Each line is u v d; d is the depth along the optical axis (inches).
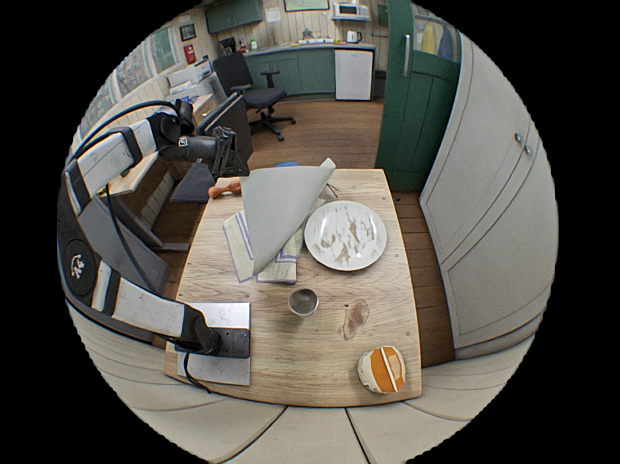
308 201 21.39
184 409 7.53
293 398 13.43
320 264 20.28
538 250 15.16
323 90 103.94
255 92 78.49
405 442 4.51
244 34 86.89
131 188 32.86
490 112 22.19
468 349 30.18
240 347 15.50
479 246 31.25
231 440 5.14
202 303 18.33
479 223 30.93
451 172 40.18
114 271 6.59
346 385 13.76
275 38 91.53
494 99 19.50
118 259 34.21
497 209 25.42
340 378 14.16
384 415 9.47
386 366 12.04
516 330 17.31
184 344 13.08
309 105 107.83
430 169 54.74
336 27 83.89
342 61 87.50
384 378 11.72
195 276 20.47
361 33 84.49
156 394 7.74
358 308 17.45
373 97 112.32
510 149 19.61
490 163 26.10
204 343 12.78
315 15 77.08
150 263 45.32
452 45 47.73
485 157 27.24
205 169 50.08
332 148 79.77
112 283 6.29
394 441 5.01
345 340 15.98
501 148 22.16
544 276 12.70
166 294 49.58
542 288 12.66
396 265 19.42
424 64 30.07
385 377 11.73
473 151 30.64
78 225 4.24
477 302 30.22
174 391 10.18
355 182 26.36
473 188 32.49
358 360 14.73
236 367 14.81
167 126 10.10
